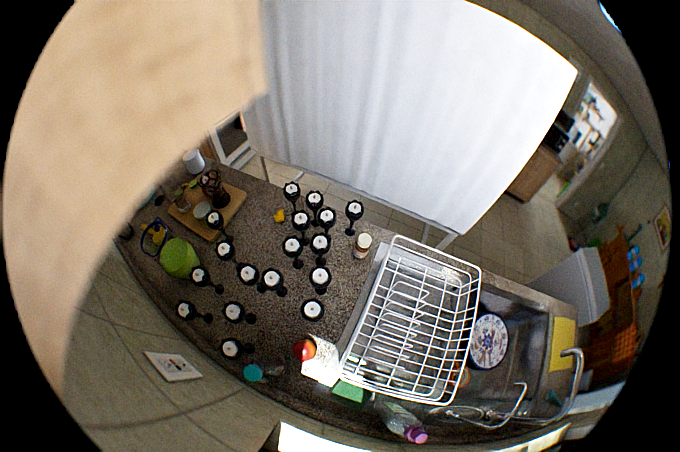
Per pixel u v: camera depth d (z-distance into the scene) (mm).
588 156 1786
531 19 748
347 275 613
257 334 489
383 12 367
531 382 349
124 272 395
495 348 587
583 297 618
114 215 57
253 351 457
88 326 96
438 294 577
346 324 525
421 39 389
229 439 123
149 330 262
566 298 794
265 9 452
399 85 523
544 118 338
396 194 867
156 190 762
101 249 51
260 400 303
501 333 621
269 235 676
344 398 377
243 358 442
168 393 138
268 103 791
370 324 526
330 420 315
